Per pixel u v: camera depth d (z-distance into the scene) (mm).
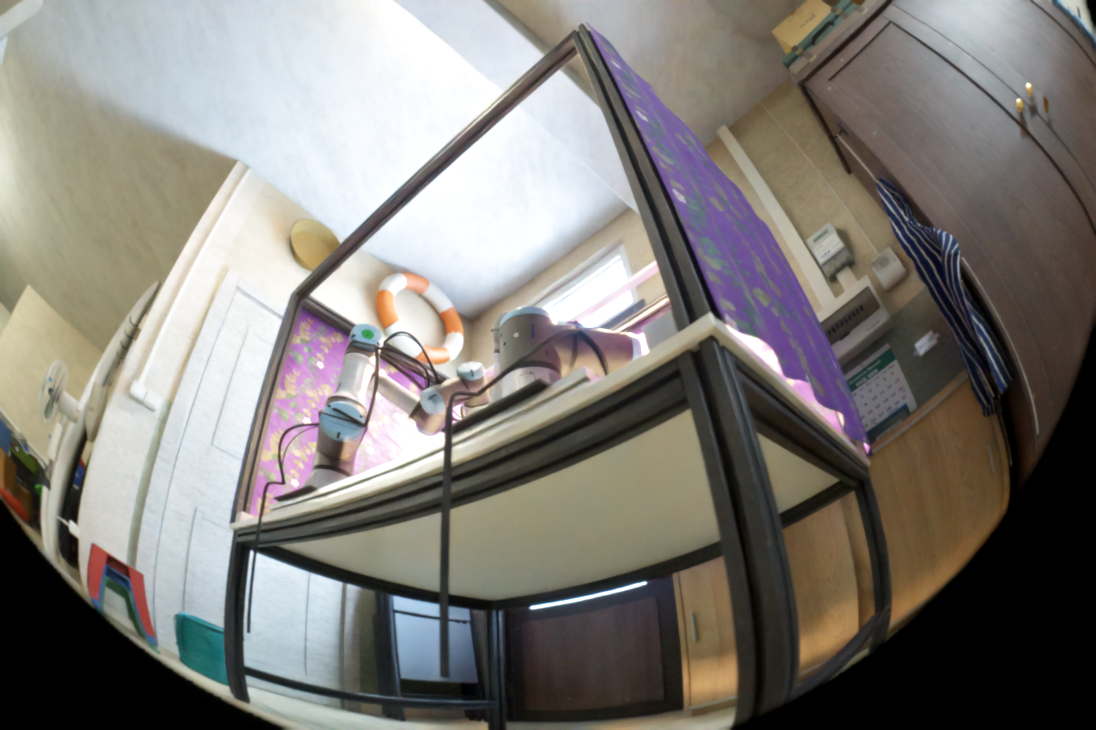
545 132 2736
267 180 2846
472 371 1166
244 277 2315
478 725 914
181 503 1296
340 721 583
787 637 199
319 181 2859
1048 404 363
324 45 2442
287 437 1352
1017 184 781
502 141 2758
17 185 2798
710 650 800
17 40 2153
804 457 633
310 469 1336
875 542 658
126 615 582
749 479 354
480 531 804
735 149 2544
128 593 602
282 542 833
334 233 3026
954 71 1125
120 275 3287
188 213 2963
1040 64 773
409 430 1736
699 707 578
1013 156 822
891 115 1292
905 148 1192
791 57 1992
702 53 2509
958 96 1080
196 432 1587
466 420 668
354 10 2357
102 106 2517
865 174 1609
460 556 917
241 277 2286
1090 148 488
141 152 2710
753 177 2335
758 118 2588
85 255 3186
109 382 1882
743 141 2583
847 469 725
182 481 1375
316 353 1675
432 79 2564
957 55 1124
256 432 1234
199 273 2110
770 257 1219
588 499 722
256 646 962
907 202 1128
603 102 949
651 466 663
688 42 2478
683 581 1084
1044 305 552
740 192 1525
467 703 826
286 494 871
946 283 849
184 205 2930
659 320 551
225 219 2436
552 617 1511
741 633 232
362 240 1582
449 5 2151
